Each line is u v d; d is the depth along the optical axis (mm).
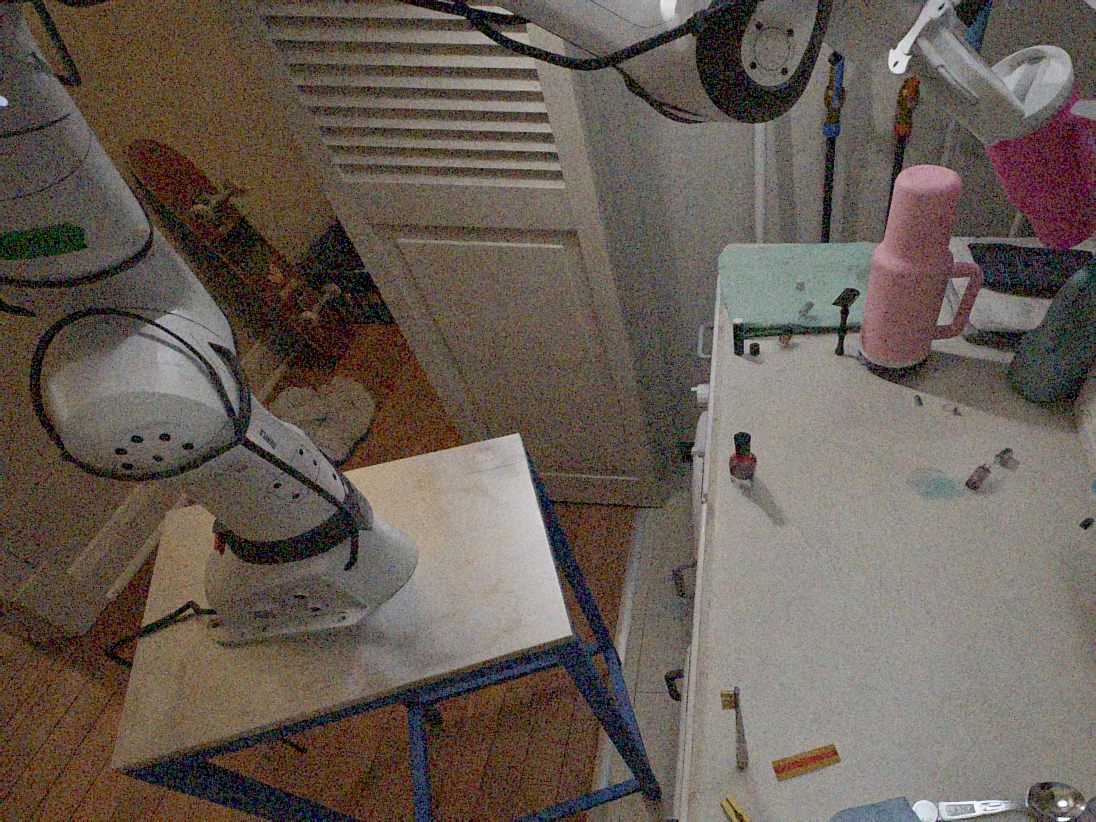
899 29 489
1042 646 680
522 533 827
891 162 1308
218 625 740
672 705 1548
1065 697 644
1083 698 643
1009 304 1020
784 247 1168
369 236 1261
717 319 1159
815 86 1195
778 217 1402
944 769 599
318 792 1424
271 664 710
